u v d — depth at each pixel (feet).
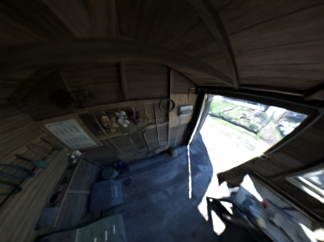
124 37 1.000
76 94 1.383
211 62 1.397
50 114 1.129
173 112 3.626
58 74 0.813
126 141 3.428
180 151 5.873
